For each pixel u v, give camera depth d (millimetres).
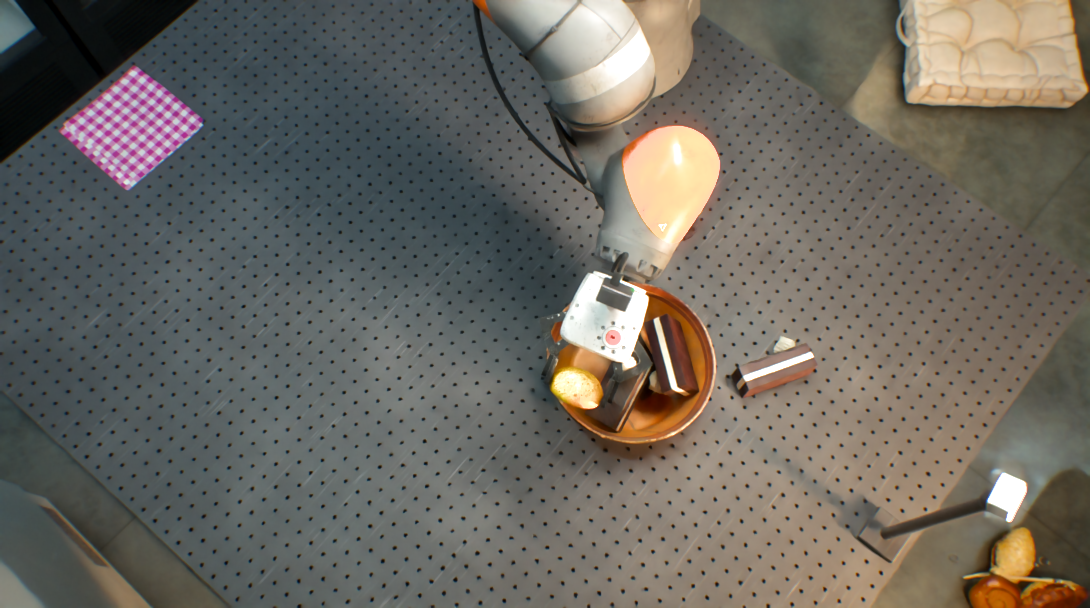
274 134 1686
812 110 1725
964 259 1630
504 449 1502
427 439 1505
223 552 1441
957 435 1525
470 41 1761
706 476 1494
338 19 1771
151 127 1680
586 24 1110
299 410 1517
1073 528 2359
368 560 1440
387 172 1665
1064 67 2693
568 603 1425
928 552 2331
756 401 1537
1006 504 1093
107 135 1673
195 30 1756
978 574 2278
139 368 1536
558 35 1115
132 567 2282
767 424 1524
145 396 1520
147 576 2276
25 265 1592
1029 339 1583
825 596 1437
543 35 1119
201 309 1572
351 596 1422
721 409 1544
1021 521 2362
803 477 1497
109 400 1517
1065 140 2730
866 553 1459
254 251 1609
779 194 1667
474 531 1458
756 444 1513
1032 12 2757
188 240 1613
